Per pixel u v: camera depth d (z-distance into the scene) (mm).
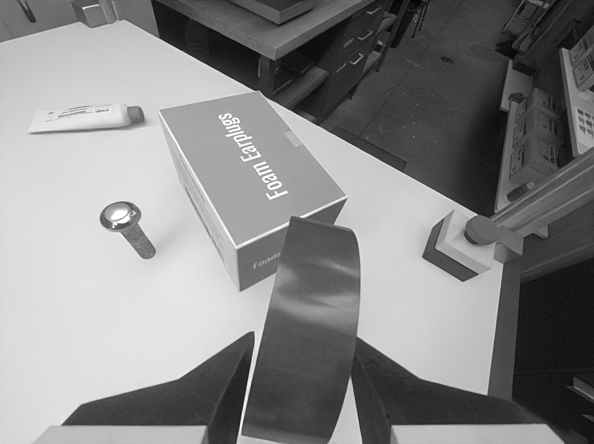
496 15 4577
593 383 775
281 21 878
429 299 349
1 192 319
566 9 2572
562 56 1401
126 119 394
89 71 466
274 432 104
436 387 77
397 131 2114
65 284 278
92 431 59
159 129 423
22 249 289
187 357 264
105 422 63
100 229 317
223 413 73
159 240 324
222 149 262
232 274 285
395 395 73
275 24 892
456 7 4369
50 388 232
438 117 2350
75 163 360
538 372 881
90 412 66
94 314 269
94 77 460
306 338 97
